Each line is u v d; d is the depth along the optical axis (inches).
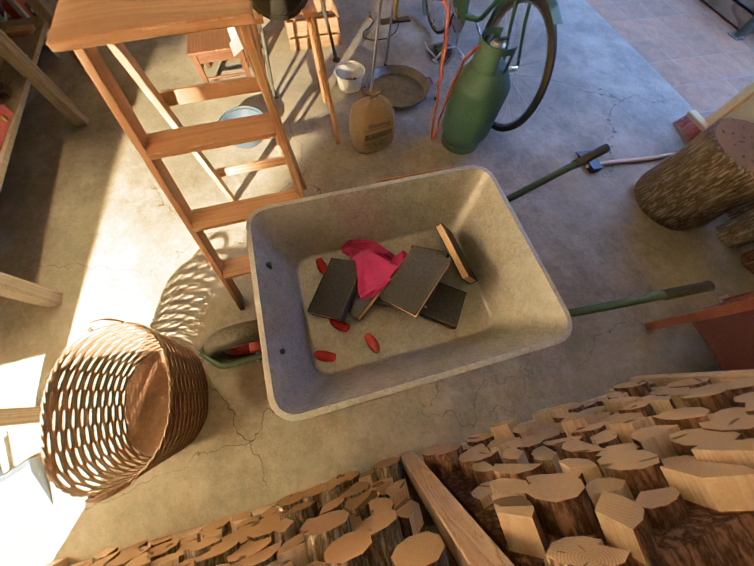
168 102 35.75
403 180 36.39
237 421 46.45
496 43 50.11
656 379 45.29
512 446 34.42
